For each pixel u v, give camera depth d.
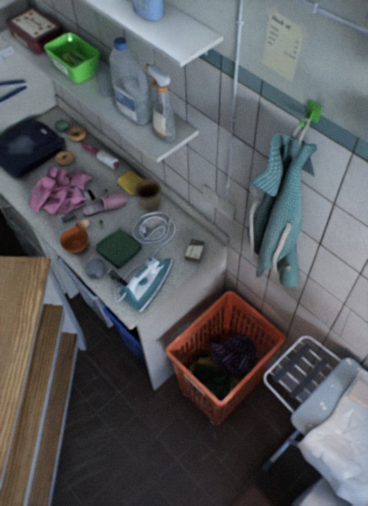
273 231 1.537
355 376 1.762
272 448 2.461
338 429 1.663
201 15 1.371
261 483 2.376
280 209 1.457
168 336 2.267
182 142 1.698
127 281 1.997
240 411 2.564
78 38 1.920
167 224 2.141
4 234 3.241
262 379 2.652
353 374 1.766
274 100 1.351
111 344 2.791
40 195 2.185
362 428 1.664
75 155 2.396
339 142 1.263
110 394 2.634
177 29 1.373
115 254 2.052
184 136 1.709
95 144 2.433
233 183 1.770
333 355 1.821
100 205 2.202
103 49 1.904
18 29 1.974
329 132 1.268
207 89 1.551
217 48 1.402
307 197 1.496
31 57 1.979
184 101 1.692
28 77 2.378
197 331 2.254
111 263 2.043
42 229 2.155
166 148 1.680
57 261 2.633
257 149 1.542
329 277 1.668
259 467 2.415
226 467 2.420
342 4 1.030
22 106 2.454
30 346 1.841
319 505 1.718
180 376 2.292
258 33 1.251
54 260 2.608
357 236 1.431
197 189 2.010
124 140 2.265
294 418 1.689
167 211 2.188
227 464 2.427
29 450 1.941
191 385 2.342
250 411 2.562
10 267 2.026
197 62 1.507
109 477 2.412
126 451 2.474
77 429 2.541
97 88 1.864
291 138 1.302
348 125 1.208
